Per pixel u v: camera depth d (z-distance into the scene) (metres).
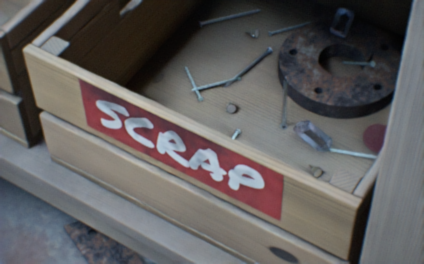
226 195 0.889
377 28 1.153
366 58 1.117
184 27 1.198
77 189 1.035
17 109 1.021
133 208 1.015
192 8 1.203
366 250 0.767
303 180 0.800
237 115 1.090
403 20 1.154
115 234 1.080
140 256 1.370
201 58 1.158
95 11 0.992
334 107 1.068
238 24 1.199
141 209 1.014
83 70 0.899
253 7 1.221
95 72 1.047
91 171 1.022
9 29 0.944
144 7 1.086
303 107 1.094
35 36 0.989
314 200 0.807
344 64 1.144
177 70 1.144
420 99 0.605
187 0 1.180
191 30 1.194
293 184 0.809
